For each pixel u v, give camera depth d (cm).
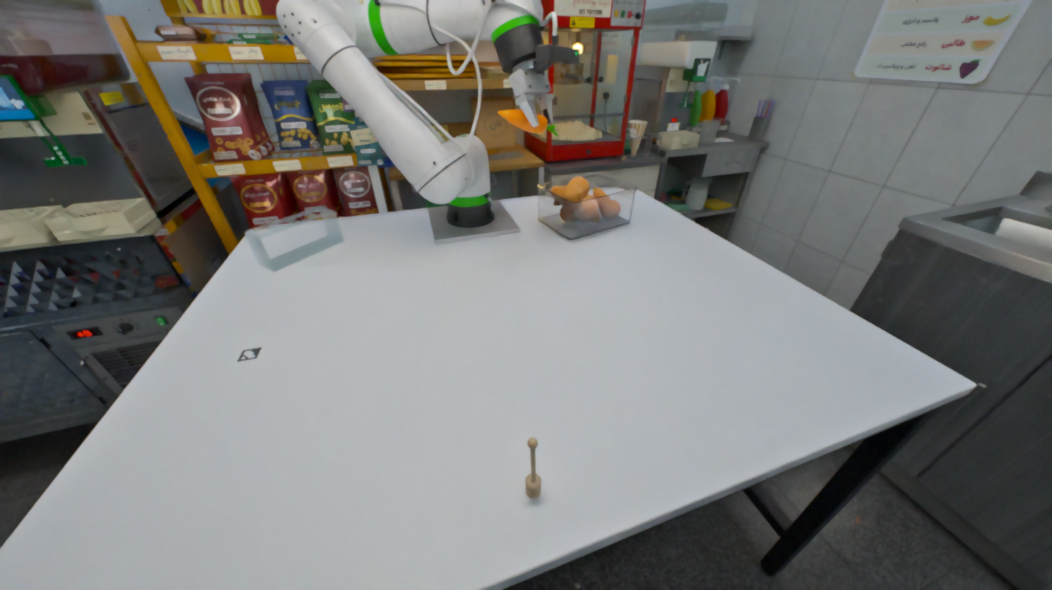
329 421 53.9
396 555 39.7
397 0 84.3
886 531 117.0
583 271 90.8
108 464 48.1
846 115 173.0
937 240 103.3
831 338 70.1
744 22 213.3
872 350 67.4
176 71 147.9
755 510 122.2
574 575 106.7
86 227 102.3
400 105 82.7
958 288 101.5
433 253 98.3
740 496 126.0
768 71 204.9
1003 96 127.4
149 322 120.7
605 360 64.8
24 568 38.5
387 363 63.8
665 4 197.9
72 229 103.1
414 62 148.2
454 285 85.0
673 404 56.8
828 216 188.5
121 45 100.9
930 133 146.6
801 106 191.5
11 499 123.7
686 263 94.5
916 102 149.0
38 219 101.5
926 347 110.5
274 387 59.2
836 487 81.8
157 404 56.2
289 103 142.3
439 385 59.7
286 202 153.2
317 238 105.6
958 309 102.3
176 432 52.2
